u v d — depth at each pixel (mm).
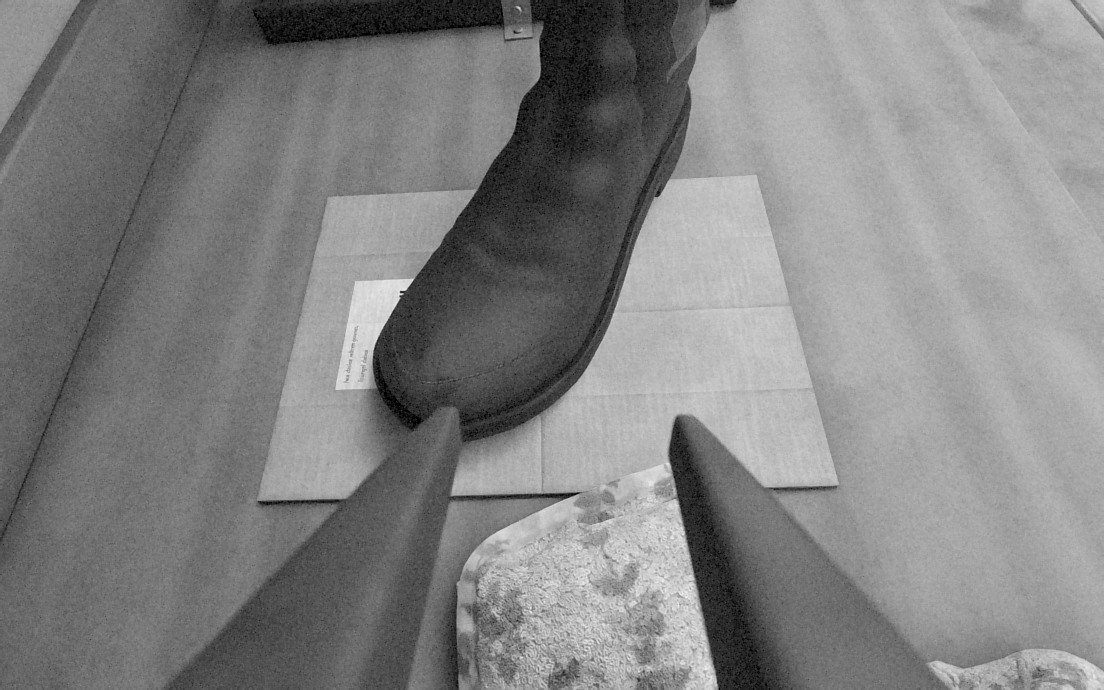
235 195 382
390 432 288
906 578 245
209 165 398
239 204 377
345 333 318
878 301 313
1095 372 286
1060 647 230
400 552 76
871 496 263
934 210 341
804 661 62
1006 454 269
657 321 310
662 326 309
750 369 293
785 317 307
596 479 270
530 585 215
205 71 451
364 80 434
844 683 59
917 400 284
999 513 256
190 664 61
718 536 81
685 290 319
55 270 315
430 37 456
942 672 220
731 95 402
